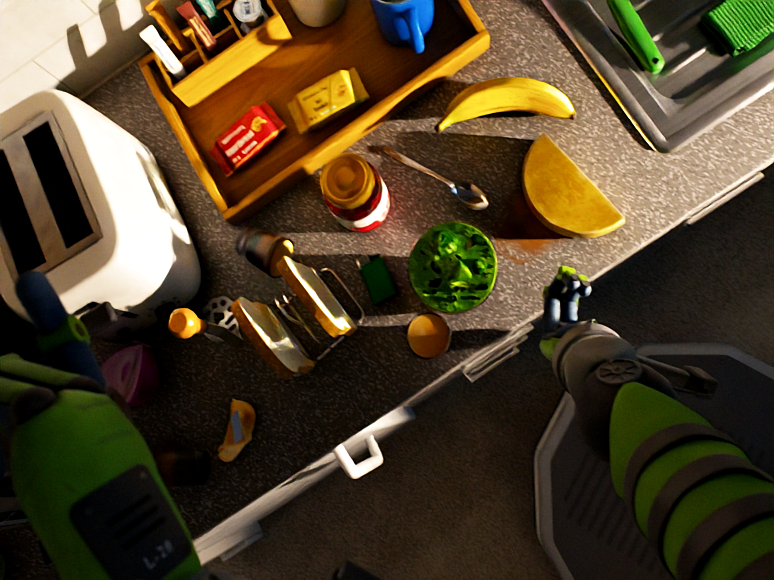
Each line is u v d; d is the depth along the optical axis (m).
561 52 0.797
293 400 0.778
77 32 0.811
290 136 0.830
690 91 0.766
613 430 0.432
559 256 0.754
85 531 0.227
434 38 0.819
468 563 1.554
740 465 0.355
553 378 1.595
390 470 1.623
